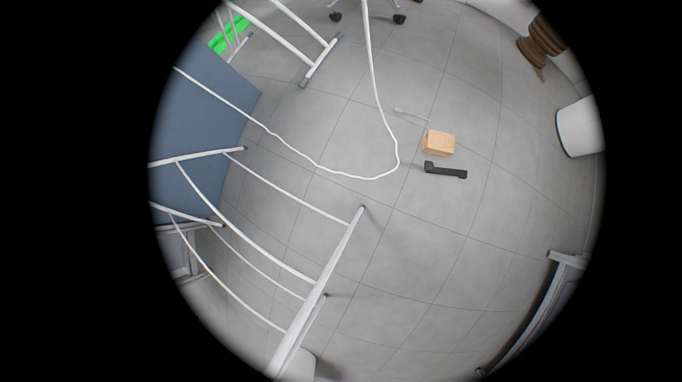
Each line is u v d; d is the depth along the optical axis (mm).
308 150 536
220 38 633
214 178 466
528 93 558
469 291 473
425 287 481
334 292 483
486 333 438
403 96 552
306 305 159
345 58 576
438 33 592
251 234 506
